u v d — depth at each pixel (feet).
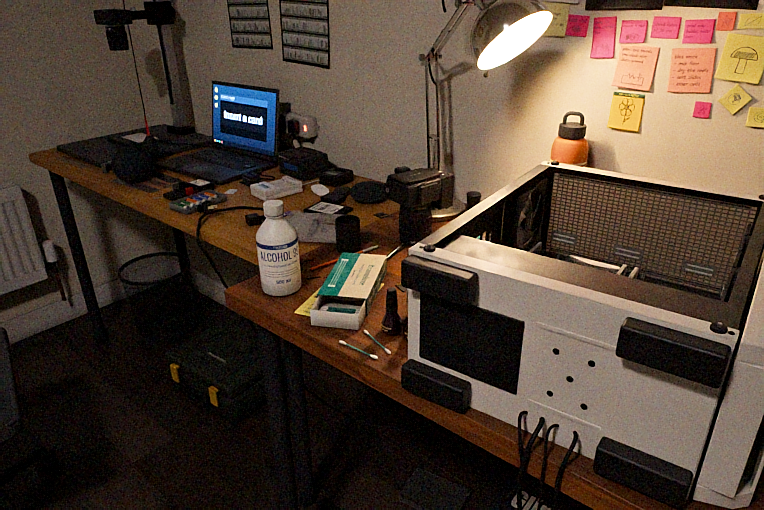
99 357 7.064
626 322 1.875
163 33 6.271
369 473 5.349
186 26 6.508
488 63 3.562
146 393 6.434
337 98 5.342
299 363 4.400
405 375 2.547
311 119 5.570
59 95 6.996
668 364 1.813
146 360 6.992
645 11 3.425
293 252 3.308
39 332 7.568
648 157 3.701
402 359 2.816
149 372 6.779
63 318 7.757
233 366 6.095
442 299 2.264
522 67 4.052
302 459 4.807
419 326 2.500
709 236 3.068
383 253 3.889
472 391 2.459
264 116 5.652
